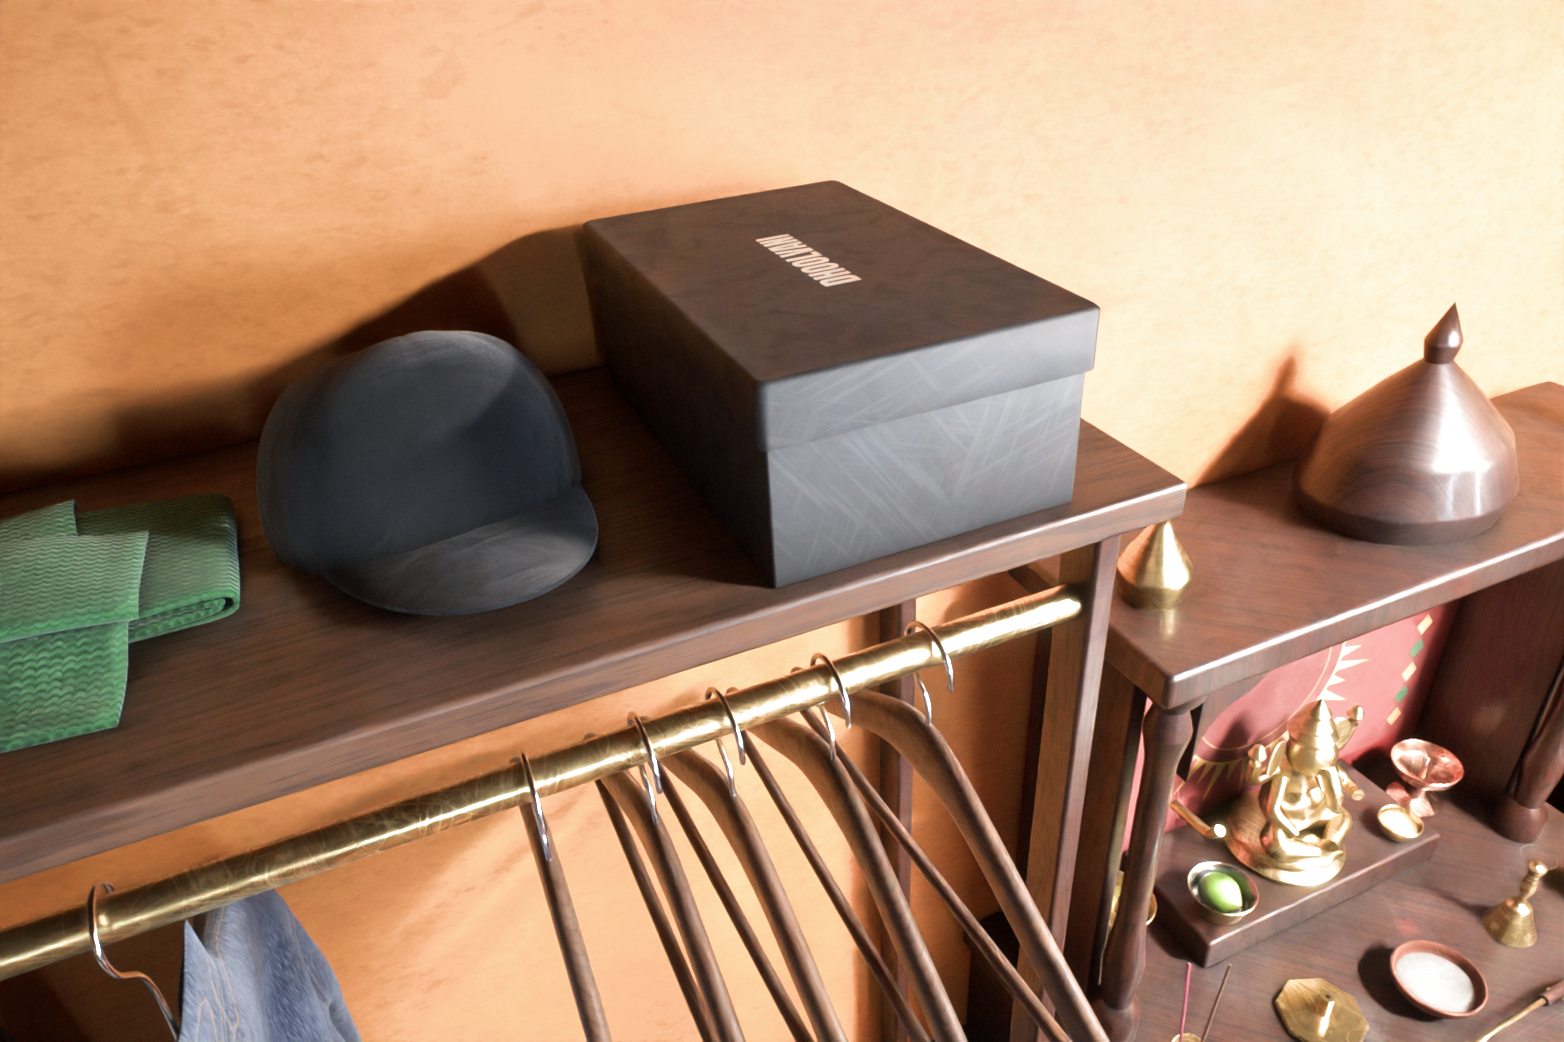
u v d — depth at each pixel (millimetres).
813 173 839
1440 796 1583
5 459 703
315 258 722
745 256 668
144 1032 969
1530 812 1484
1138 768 1384
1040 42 866
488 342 614
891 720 795
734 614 554
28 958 542
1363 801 1517
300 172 695
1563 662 1406
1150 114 942
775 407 512
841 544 575
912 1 807
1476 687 1526
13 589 555
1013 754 1300
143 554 591
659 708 1036
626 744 643
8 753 490
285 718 502
